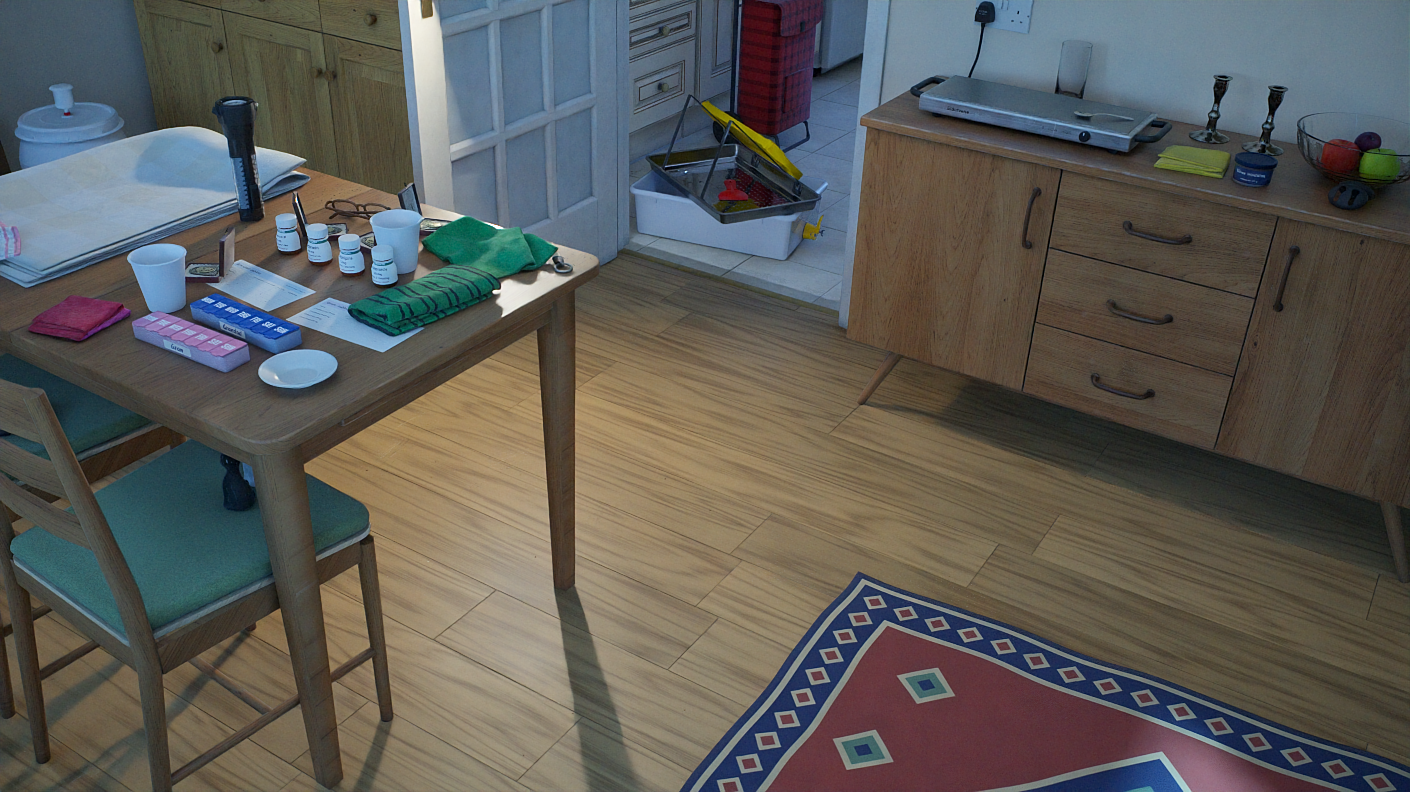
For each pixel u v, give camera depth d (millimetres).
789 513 2953
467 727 2333
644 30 4685
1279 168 2740
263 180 2547
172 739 2286
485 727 2334
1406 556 2783
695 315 3832
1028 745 2329
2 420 1653
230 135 2346
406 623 2578
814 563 2791
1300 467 2760
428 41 3157
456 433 3211
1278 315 2651
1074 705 2422
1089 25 3053
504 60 3441
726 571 2758
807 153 5137
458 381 3442
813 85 5971
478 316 2121
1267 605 2712
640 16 4641
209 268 2221
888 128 2945
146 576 1947
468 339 2059
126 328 2046
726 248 4252
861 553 2828
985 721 2379
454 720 2347
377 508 2920
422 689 2415
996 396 3460
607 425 3267
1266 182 2630
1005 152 2814
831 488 3048
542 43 3546
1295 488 3110
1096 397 2955
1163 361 2830
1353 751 2335
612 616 2616
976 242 2959
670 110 4981
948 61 3284
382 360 1980
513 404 3345
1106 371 2915
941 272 3041
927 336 3136
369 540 2142
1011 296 2967
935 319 3104
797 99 5089
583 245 3989
